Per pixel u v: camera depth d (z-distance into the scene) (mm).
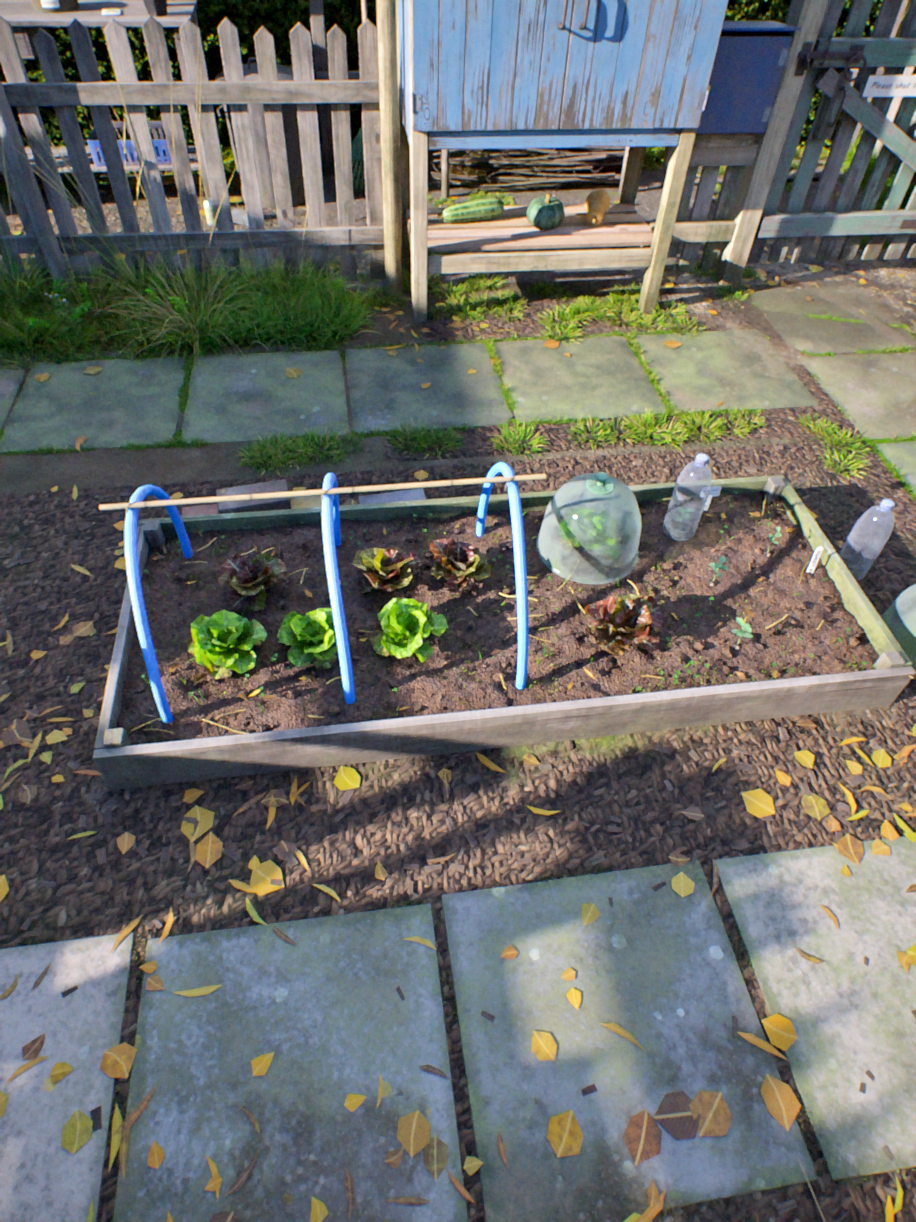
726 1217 1314
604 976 1565
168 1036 1469
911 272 3835
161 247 3275
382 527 2306
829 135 3245
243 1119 1384
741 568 2245
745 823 1805
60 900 1638
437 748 1882
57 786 1816
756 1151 1375
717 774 1890
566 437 2815
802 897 1687
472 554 2111
